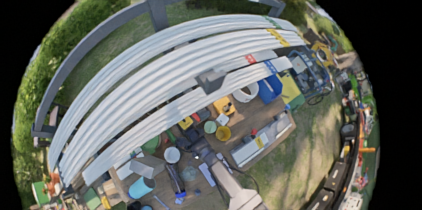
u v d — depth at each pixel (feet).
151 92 0.508
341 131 4.370
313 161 4.699
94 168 1.150
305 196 4.657
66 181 0.493
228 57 0.514
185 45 0.523
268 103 2.170
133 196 1.837
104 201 3.159
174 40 0.519
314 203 3.366
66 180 0.494
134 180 2.128
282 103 2.171
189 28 0.504
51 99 0.302
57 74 0.230
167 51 0.801
